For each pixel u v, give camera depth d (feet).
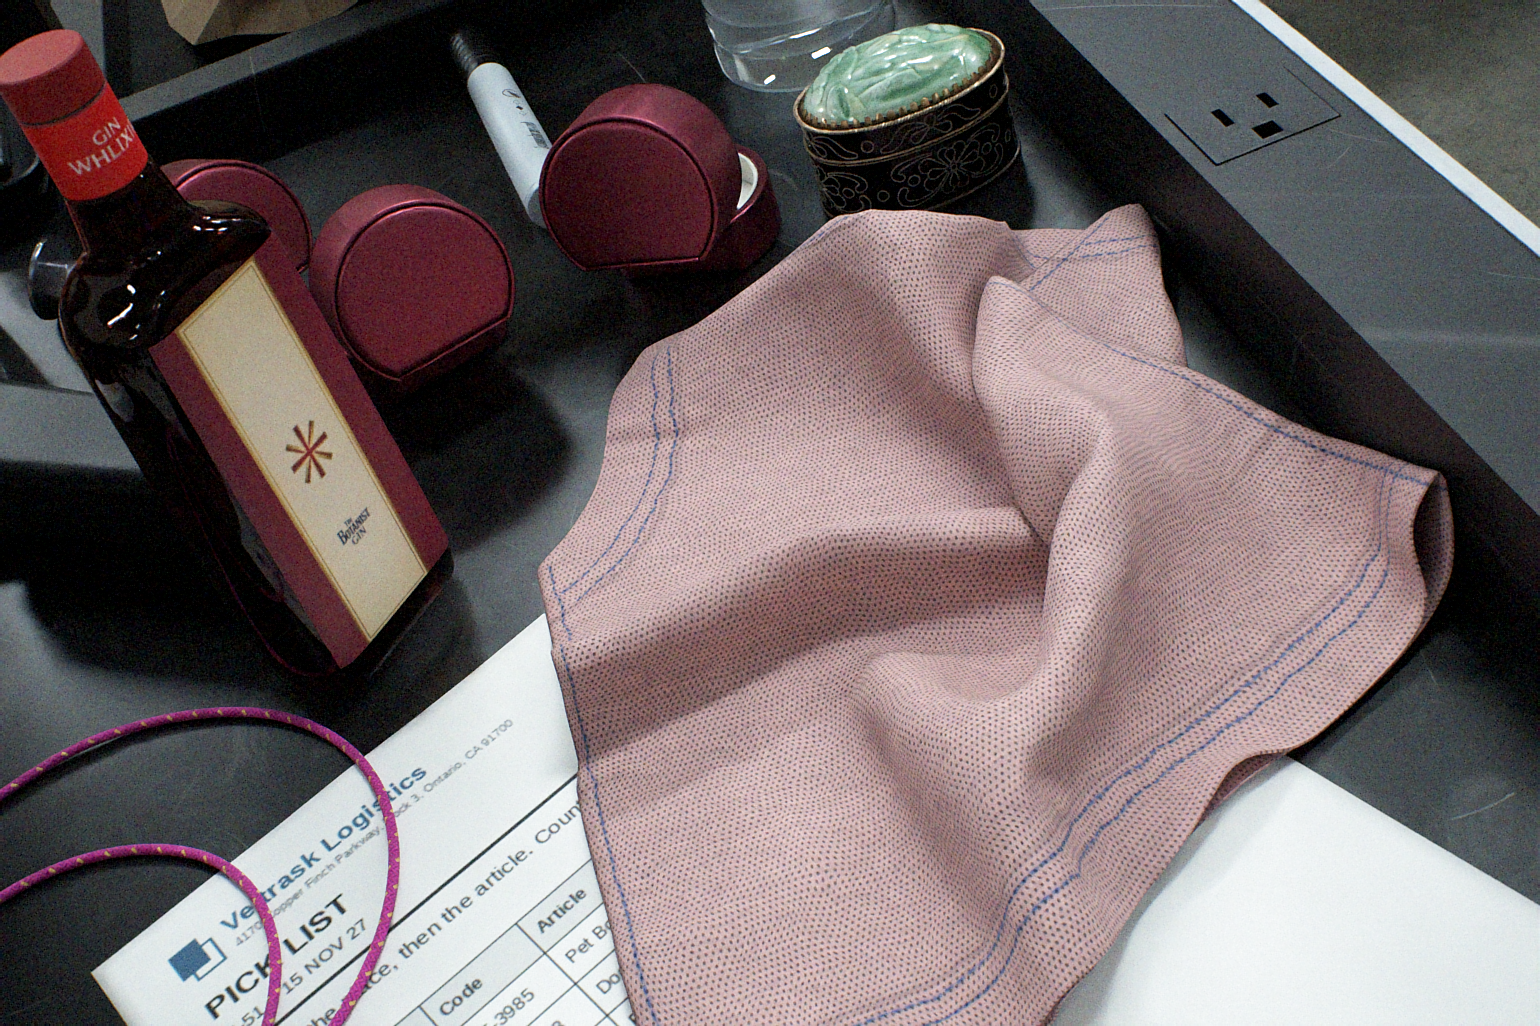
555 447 1.720
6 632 1.737
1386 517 1.326
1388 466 1.339
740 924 1.258
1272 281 1.450
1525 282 1.320
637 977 1.250
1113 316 1.584
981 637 1.403
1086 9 1.740
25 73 1.207
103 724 1.608
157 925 1.422
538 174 1.962
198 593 1.703
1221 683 1.307
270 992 1.336
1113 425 1.339
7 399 1.758
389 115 2.276
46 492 1.674
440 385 1.839
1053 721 1.185
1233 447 1.449
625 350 1.800
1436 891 1.163
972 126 1.790
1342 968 1.143
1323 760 1.255
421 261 1.680
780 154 1.979
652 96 1.710
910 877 1.259
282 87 2.289
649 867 1.326
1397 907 1.162
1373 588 1.332
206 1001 1.357
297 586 1.452
